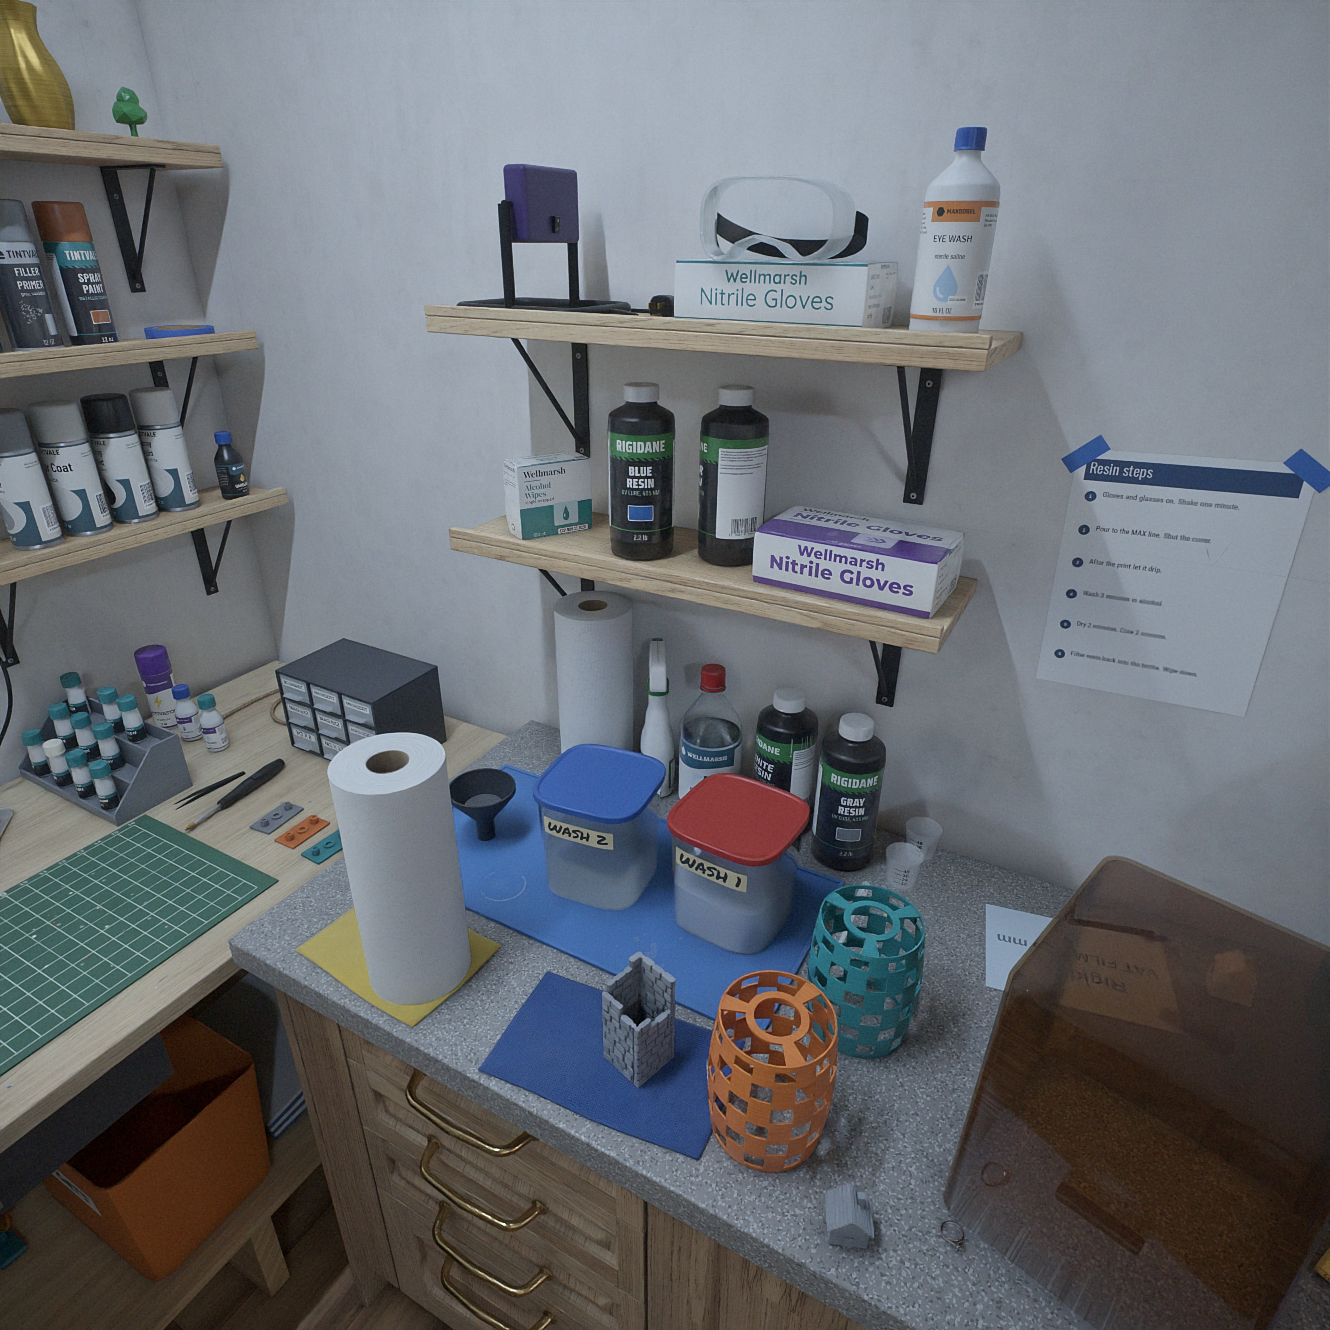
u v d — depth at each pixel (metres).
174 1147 1.196
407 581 1.527
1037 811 1.105
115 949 1.062
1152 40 0.763
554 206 1.003
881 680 1.093
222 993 1.673
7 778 1.403
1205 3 0.737
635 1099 0.828
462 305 1.033
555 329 0.949
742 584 0.969
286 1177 1.392
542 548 1.082
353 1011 0.924
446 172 1.166
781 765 1.137
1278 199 0.763
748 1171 0.767
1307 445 0.821
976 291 0.792
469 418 1.313
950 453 0.985
